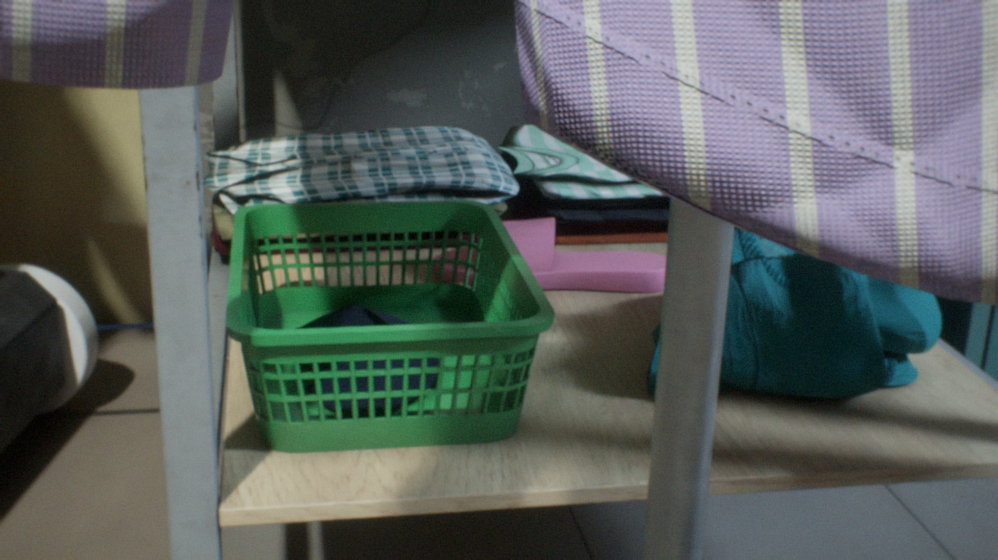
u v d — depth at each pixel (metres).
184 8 0.164
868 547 1.400
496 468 0.965
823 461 0.992
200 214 0.820
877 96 0.156
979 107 0.158
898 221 0.161
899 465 0.990
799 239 0.163
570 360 1.167
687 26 0.157
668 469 0.645
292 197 1.436
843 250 0.162
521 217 1.565
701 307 0.612
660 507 0.655
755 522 1.444
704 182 0.162
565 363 1.160
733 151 0.160
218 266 1.429
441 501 0.924
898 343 1.104
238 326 0.931
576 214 1.492
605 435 1.023
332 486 0.931
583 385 1.115
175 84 0.167
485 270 1.213
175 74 0.166
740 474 0.967
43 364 1.524
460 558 1.353
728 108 0.158
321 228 1.240
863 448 1.015
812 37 0.154
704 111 0.160
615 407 1.074
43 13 0.156
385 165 1.548
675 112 0.161
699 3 0.155
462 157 1.571
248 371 0.969
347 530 1.400
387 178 1.486
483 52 1.886
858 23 0.152
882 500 1.501
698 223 0.598
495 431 1.001
